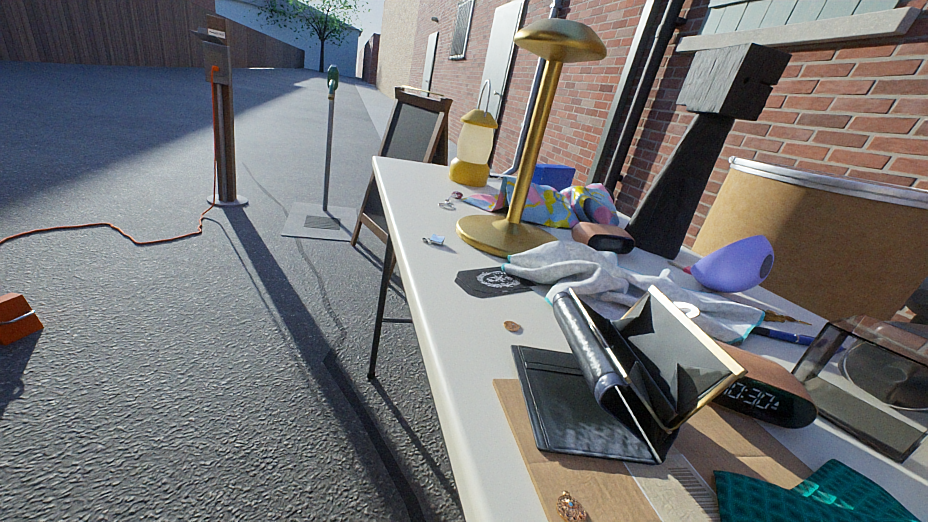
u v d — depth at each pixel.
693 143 0.637
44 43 6.529
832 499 0.253
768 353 0.431
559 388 0.298
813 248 1.141
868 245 1.089
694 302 0.482
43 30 6.506
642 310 0.313
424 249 0.518
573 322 0.282
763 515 0.224
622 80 2.964
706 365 0.243
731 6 2.251
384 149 2.126
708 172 0.631
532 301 0.439
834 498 0.254
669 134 2.606
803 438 0.312
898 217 1.052
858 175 1.671
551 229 0.716
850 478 0.272
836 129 1.756
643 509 0.221
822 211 1.114
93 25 7.661
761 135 2.042
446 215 0.673
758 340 0.456
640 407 0.260
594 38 0.462
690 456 0.264
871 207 1.063
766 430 0.311
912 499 0.278
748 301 0.566
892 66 1.615
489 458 0.237
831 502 0.251
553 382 0.304
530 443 0.249
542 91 0.522
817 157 1.808
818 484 0.262
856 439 0.324
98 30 7.805
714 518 0.225
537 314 0.414
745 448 0.282
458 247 0.547
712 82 0.600
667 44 2.619
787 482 0.261
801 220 1.146
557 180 0.971
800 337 0.463
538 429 0.258
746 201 1.268
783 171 1.165
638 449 0.257
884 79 1.634
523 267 0.514
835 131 1.757
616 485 0.232
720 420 0.305
